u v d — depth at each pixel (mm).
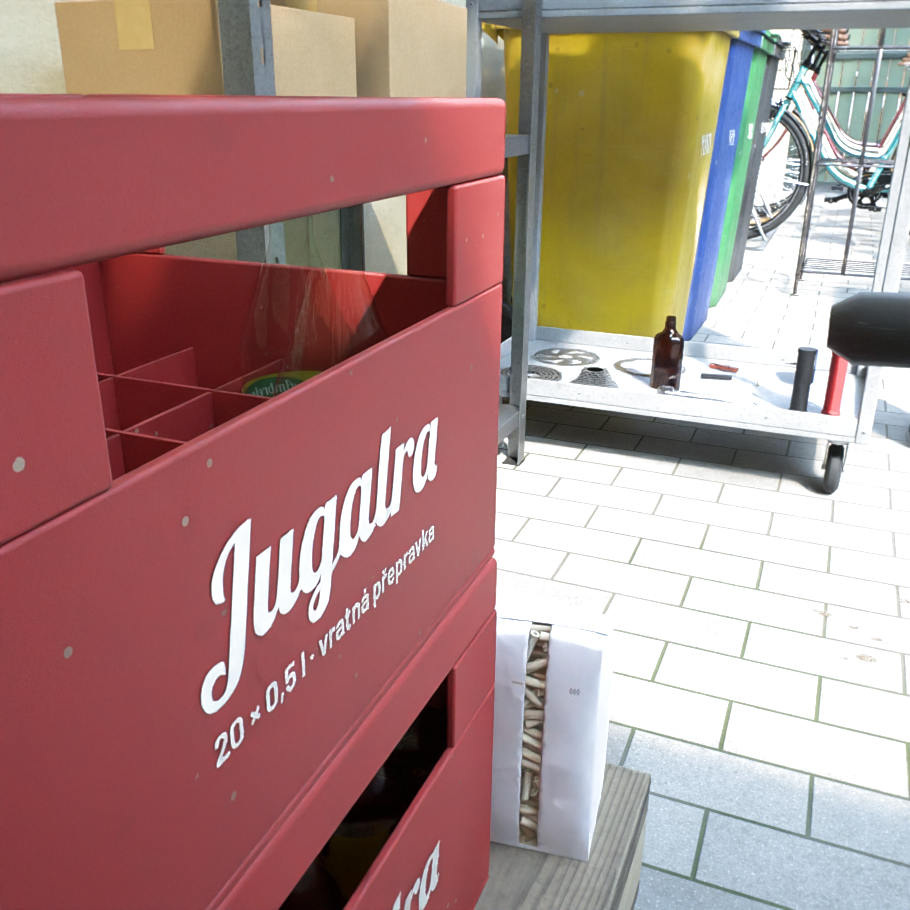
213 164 269
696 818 969
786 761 1054
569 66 2151
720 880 893
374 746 448
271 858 367
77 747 251
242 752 334
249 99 286
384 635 443
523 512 1677
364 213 1946
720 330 3000
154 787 287
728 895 876
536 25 1586
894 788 1014
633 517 1661
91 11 1005
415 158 396
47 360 221
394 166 379
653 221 2218
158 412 552
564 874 717
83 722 252
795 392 1759
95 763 259
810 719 1125
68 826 253
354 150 346
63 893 255
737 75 2634
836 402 1754
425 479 461
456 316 469
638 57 2089
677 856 921
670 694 1170
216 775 320
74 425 233
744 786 1015
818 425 1675
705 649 1266
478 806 638
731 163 2895
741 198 3450
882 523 1647
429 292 544
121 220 237
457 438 497
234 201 281
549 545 1555
